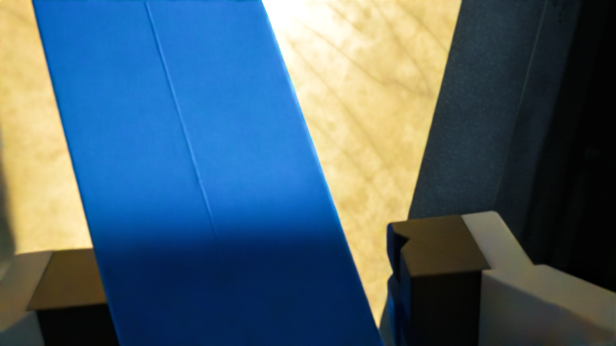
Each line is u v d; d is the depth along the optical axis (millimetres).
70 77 90
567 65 1525
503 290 83
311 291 84
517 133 1491
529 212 1570
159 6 92
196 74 90
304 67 223
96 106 89
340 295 84
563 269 1685
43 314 83
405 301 90
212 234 85
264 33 91
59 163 190
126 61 91
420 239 93
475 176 1454
